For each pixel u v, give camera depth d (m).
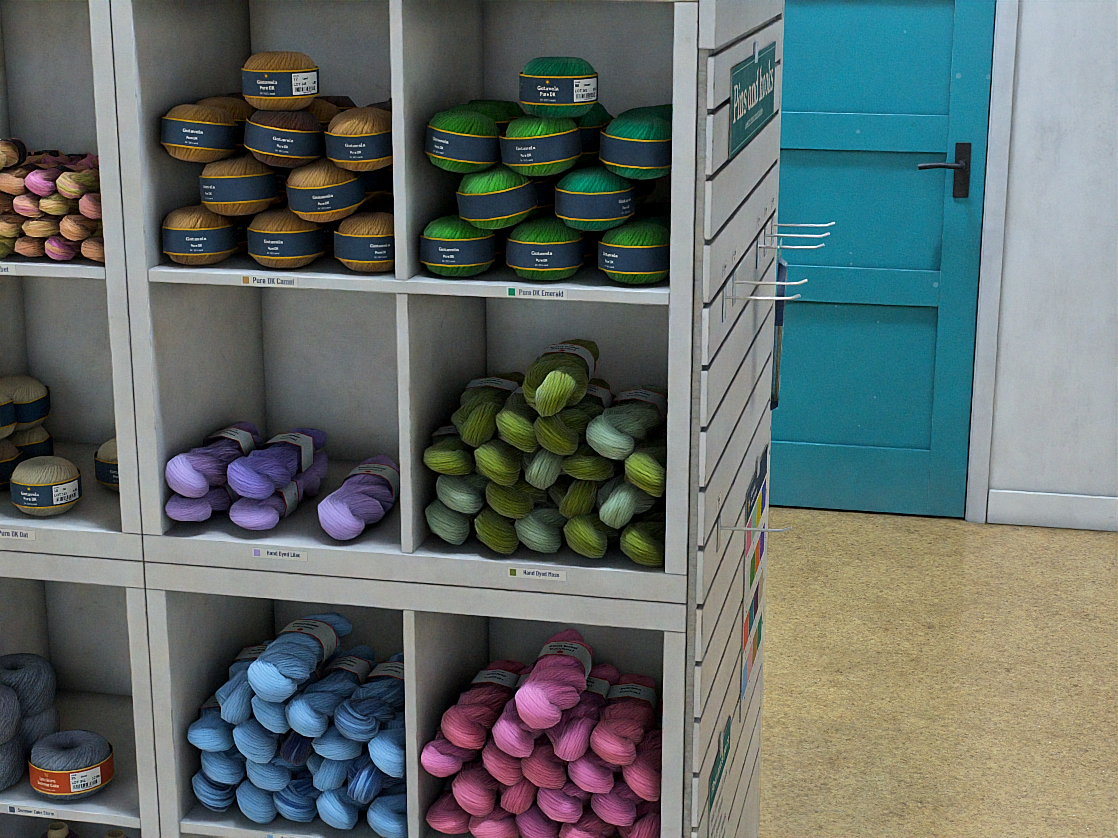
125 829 3.075
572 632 2.611
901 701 4.193
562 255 2.288
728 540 2.574
